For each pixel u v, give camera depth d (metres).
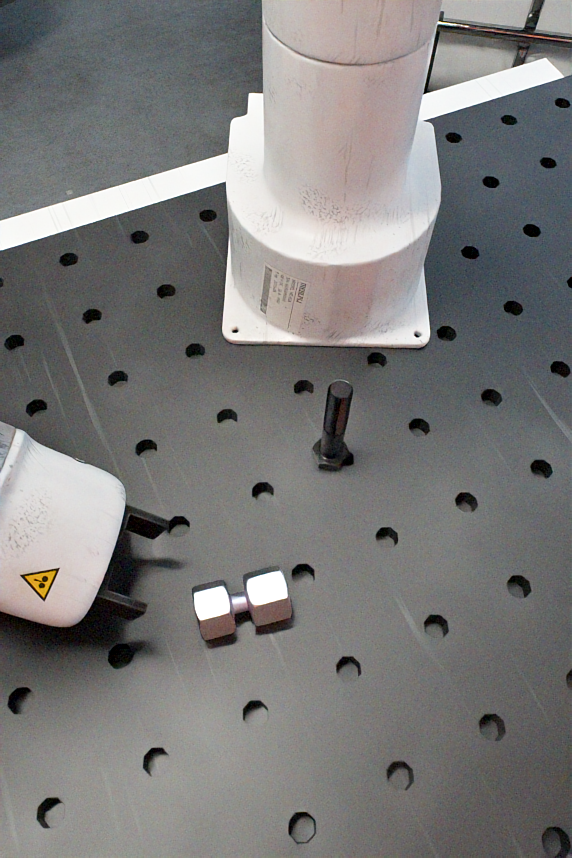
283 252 0.383
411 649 0.356
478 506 0.394
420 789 0.326
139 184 0.517
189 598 0.368
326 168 0.353
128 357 0.440
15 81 1.797
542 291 0.469
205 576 0.373
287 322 0.432
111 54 1.855
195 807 0.321
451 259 0.482
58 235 0.488
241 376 0.434
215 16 1.941
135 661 0.352
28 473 0.299
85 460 0.405
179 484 0.399
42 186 1.618
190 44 1.879
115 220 0.496
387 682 0.349
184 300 0.462
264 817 0.320
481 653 0.356
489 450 0.411
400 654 0.355
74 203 0.507
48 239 0.486
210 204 0.504
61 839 0.315
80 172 1.641
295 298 0.410
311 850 0.314
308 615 0.364
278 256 0.387
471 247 0.489
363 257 0.382
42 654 0.353
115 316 0.455
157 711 0.341
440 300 0.465
